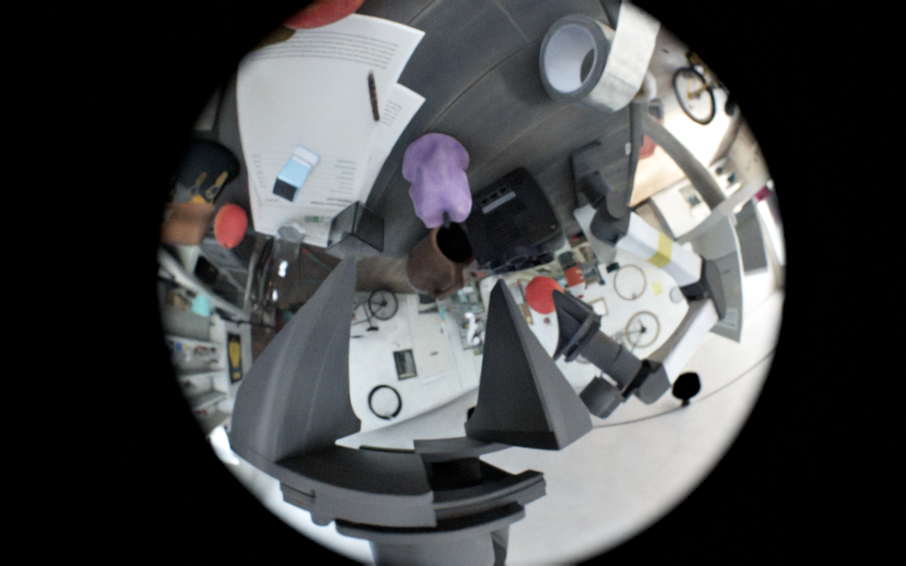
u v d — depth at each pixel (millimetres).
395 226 330
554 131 183
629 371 155
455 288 299
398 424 2318
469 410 2143
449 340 4174
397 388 2682
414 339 3472
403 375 2903
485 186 284
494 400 66
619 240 239
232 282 546
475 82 113
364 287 2854
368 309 2996
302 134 95
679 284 176
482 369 83
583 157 217
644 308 1957
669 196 1387
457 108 142
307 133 98
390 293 3214
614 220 219
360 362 2428
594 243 355
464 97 130
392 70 79
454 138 183
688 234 205
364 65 62
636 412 974
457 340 4363
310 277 1933
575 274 449
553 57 70
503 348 68
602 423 1169
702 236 159
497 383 67
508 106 146
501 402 61
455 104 137
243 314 666
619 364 169
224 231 72
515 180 247
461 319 4799
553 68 82
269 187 121
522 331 61
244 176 75
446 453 50
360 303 2649
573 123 166
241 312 632
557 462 881
